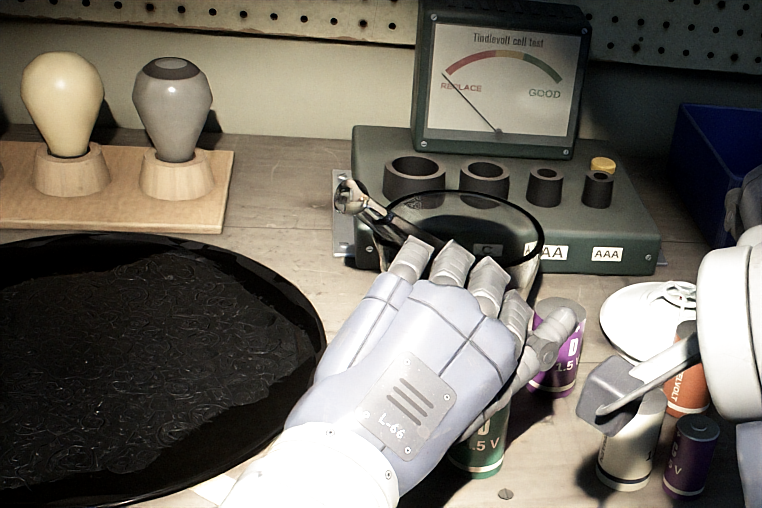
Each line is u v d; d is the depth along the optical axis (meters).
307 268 0.775
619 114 1.039
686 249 0.909
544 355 0.533
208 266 0.750
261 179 0.879
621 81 1.020
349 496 0.415
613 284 0.835
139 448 0.581
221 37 0.901
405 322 0.469
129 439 0.586
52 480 0.548
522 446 0.647
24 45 0.861
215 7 0.870
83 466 0.562
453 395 0.471
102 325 0.669
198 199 0.817
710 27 0.994
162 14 0.862
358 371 0.456
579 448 0.656
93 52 0.879
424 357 0.467
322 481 0.411
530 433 0.659
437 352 0.471
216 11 0.877
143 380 0.631
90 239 0.748
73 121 0.761
